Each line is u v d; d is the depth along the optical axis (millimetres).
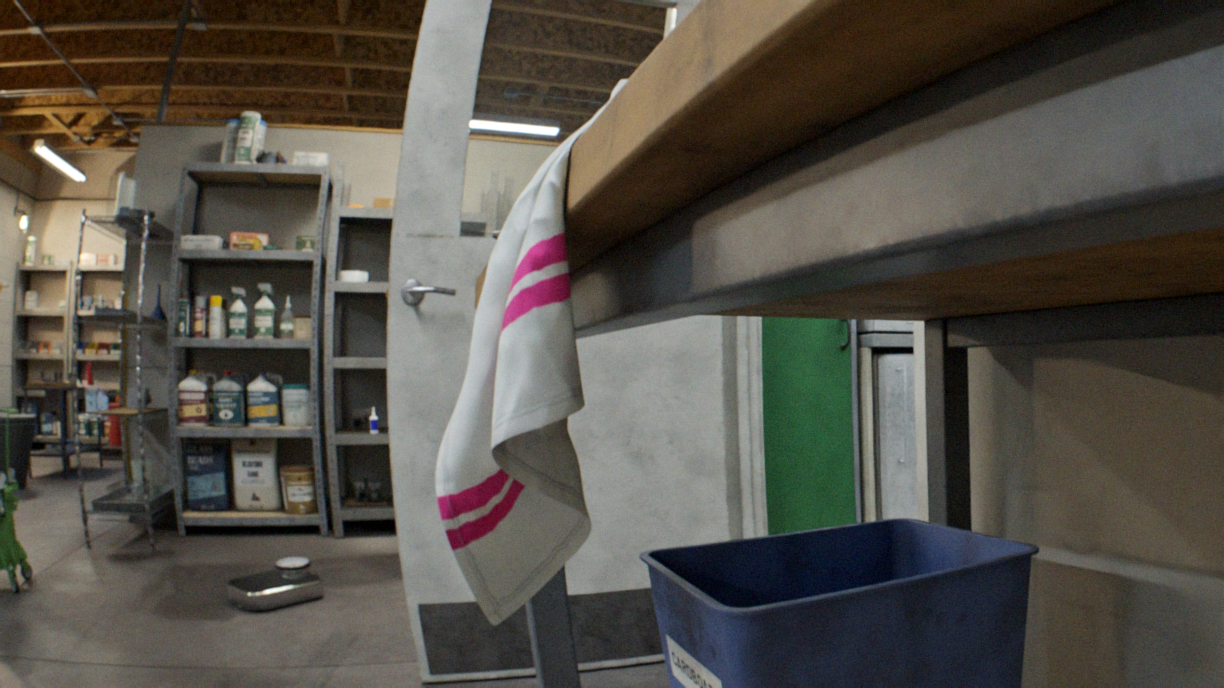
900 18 161
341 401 3056
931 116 198
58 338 3327
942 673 785
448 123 1561
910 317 1151
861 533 1028
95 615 1049
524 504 417
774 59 179
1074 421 1113
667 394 1919
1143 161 148
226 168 2325
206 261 2481
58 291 3324
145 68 2872
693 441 1956
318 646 1487
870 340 2489
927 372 1203
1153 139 146
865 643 719
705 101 205
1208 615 936
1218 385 938
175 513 2275
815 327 2393
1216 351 941
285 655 1361
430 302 1540
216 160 2507
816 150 242
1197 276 675
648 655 1829
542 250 334
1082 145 160
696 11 211
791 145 254
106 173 3739
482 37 1604
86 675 757
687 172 280
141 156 2136
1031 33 171
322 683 1283
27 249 2860
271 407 2556
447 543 1531
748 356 2122
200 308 2282
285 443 2818
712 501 1978
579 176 322
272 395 2565
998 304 948
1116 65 153
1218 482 935
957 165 190
